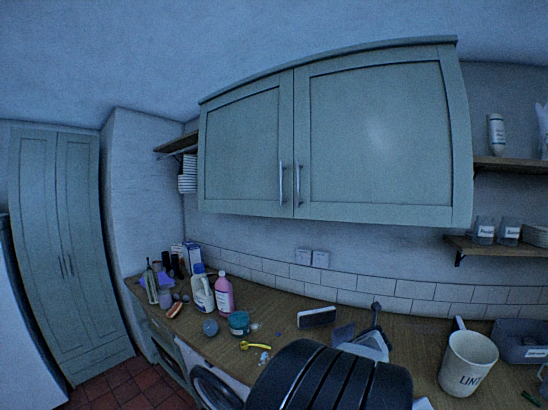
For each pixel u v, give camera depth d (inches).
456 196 17.17
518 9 8.07
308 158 25.22
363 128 21.75
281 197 25.84
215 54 26.22
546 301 16.69
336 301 37.45
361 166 22.39
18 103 17.20
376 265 33.39
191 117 53.36
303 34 22.81
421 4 13.81
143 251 47.46
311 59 22.88
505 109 19.60
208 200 35.54
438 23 15.91
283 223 42.07
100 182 47.53
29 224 22.53
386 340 13.85
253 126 29.44
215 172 34.42
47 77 16.23
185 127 57.80
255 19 19.39
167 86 33.58
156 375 40.17
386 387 2.87
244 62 29.61
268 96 27.67
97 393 26.21
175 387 37.89
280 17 19.28
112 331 39.58
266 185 29.11
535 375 9.32
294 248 41.31
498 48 15.51
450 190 17.69
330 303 37.51
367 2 15.59
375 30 20.39
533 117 17.00
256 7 17.23
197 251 49.40
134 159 43.81
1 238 15.23
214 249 53.72
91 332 33.46
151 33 17.91
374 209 21.83
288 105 25.87
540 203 18.05
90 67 19.64
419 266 29.62
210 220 53.89
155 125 48.28
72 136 30.66
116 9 11.70
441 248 27.64
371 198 22.17
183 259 54.03
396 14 16.55
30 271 21.74
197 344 23.78
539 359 10.38
